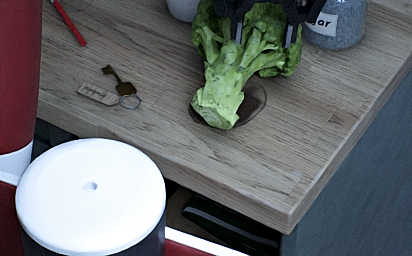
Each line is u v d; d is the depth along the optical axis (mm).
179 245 660
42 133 1565
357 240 1645
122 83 1432
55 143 1547
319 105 1412
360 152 1459
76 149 641
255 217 1326
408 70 1508
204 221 1727
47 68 1455
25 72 841
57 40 1493
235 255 655
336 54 1479
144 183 624
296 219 1316
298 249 1380
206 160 1345
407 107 1592
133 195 618
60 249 600
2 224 712
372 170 1556
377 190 1631
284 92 1428
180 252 661
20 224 618
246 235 1704
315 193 1344
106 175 628
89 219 606
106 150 641
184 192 1799
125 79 1442
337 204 1461
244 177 1327
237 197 1321
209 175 1329
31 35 838
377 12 1540
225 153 1353
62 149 642
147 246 619
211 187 1337
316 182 1329
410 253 2071
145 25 1516
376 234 1745
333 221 1477
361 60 1471
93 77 1444
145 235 610
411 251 2072
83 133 1413
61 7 1528
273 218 1309
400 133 1617
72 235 599
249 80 1443
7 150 852
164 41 1494
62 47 1483
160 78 1444
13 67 830
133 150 644
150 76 1446
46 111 1427
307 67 1461
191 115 1397
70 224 603
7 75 828
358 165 1477
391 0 1558
